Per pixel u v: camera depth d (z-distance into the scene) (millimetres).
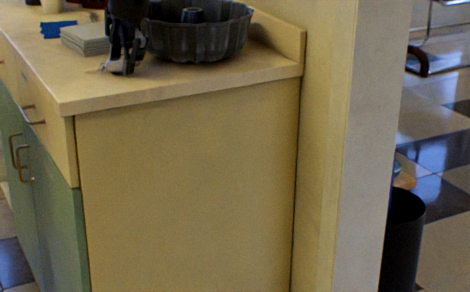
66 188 1357
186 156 1401
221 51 1392
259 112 1444
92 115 1268
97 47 1467
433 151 3150
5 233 2486
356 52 1276
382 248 1530
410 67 4201
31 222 1909
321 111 1420
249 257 1593
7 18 1756
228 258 1563
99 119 1278
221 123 1410
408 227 1664
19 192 2017
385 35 1293
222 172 1460
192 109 1364
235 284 1605
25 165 1782
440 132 3350
